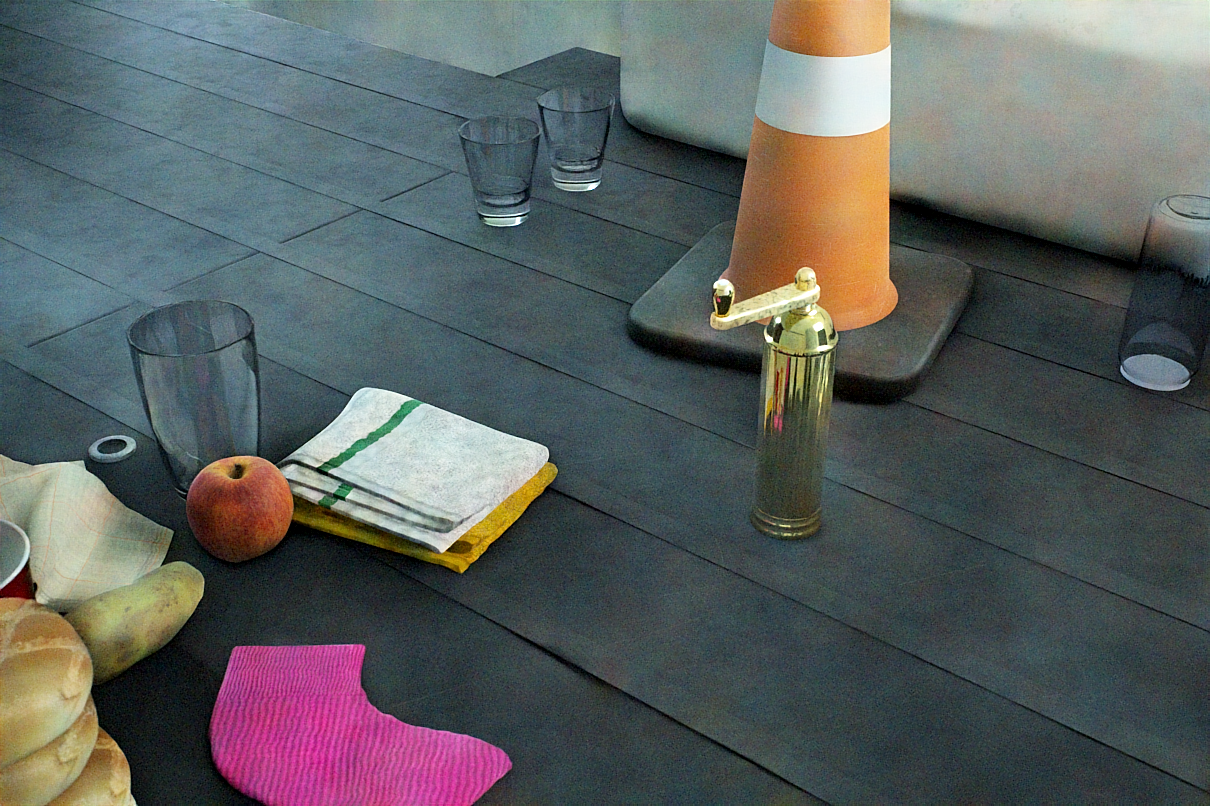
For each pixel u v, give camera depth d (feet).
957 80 4.536
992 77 4.458
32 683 2.096
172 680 2.788
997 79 4.450
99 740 2.349
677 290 4.172
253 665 2.797
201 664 2.828
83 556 3.091
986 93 4.492
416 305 4.213
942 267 4.330
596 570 3.104
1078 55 4.261
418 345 4.004
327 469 3.254
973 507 3.333
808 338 2.949
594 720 2.698
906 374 3.746
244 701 2.712
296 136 5.473
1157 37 4.119
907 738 2.667
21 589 2.482
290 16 8.365
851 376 3.745
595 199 4.961
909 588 3.062
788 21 3.670
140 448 3.519
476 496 3.168
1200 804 2.539
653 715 2.712
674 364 3.924
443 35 7.639
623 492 3.371
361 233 4.680
